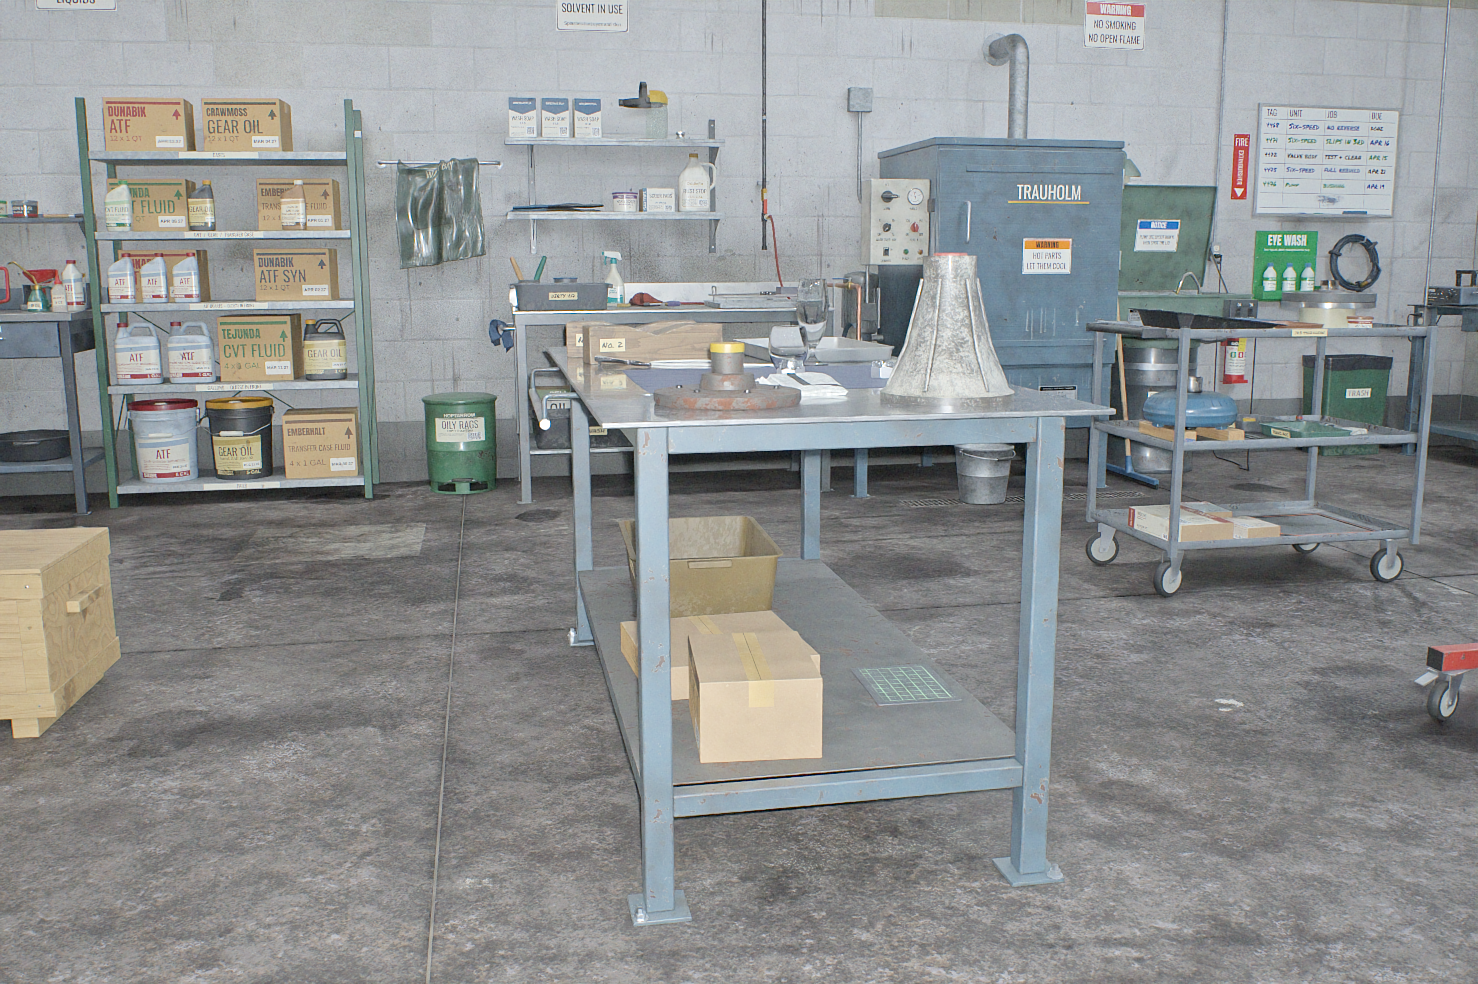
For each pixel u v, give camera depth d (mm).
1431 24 7189
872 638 3035
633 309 5924
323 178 5905
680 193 6374
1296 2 7006
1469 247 7491
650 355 3082
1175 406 4278
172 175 6054
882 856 2402
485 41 6221
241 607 4145
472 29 6200
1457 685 3063
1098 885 2282
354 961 2038
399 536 5213
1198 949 2064
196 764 2843
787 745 2296
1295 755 2874
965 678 3425
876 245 5907
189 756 2889
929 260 2205
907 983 1975
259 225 5890
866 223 5949
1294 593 4274
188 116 5772
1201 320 4112
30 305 5692
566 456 6667
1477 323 6704
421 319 6397
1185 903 2214
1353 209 7282
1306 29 7045
